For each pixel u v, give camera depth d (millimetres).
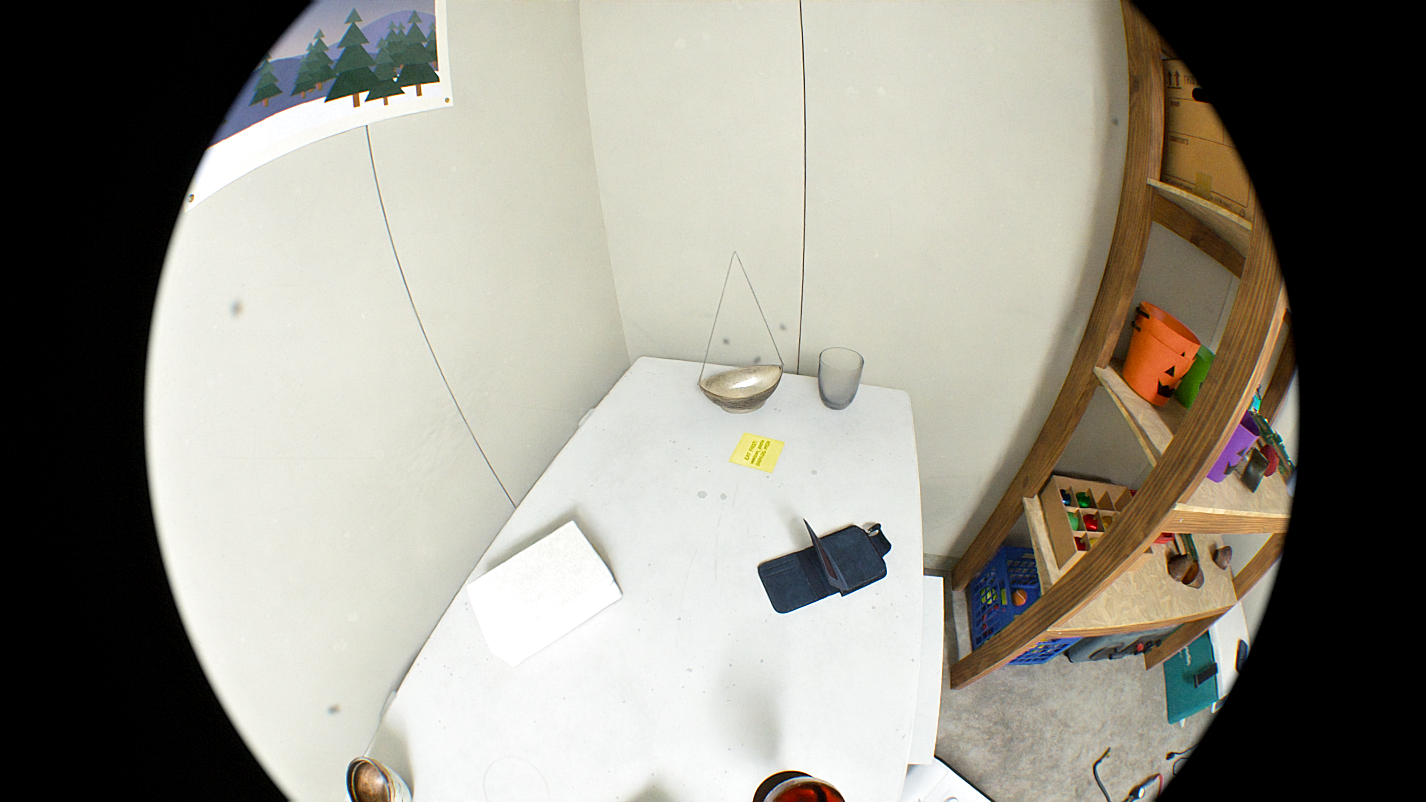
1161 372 418
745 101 594
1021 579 1097
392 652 394
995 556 1061
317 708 218
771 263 802
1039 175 482
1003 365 753
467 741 282
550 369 771
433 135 363
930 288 718
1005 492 966
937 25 378
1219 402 211
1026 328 680
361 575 362
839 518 538
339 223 277
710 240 808
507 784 251
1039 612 616
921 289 727
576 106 629
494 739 293
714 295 892
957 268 670
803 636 408
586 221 782
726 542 521
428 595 488
